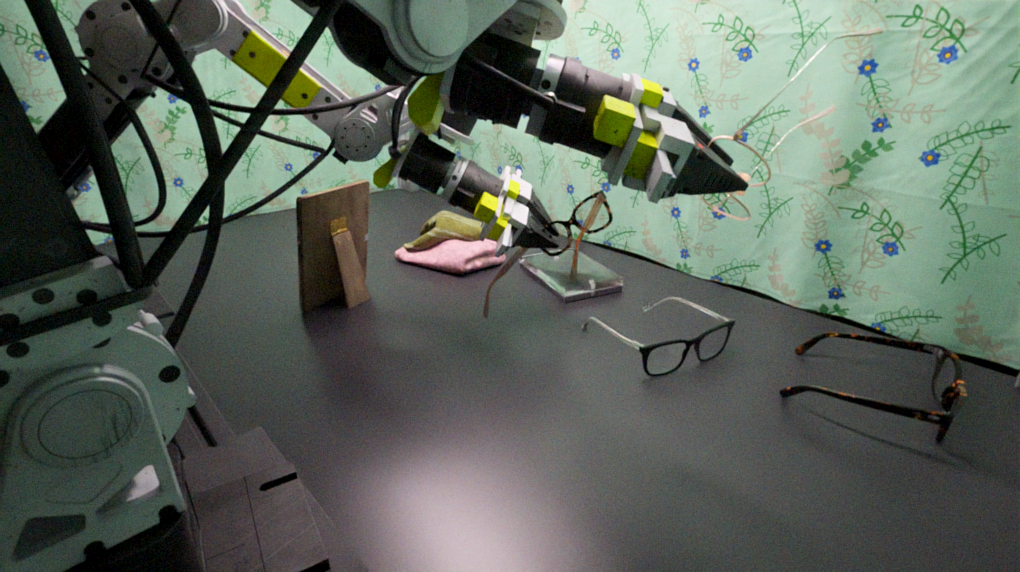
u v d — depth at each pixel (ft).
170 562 0.867
